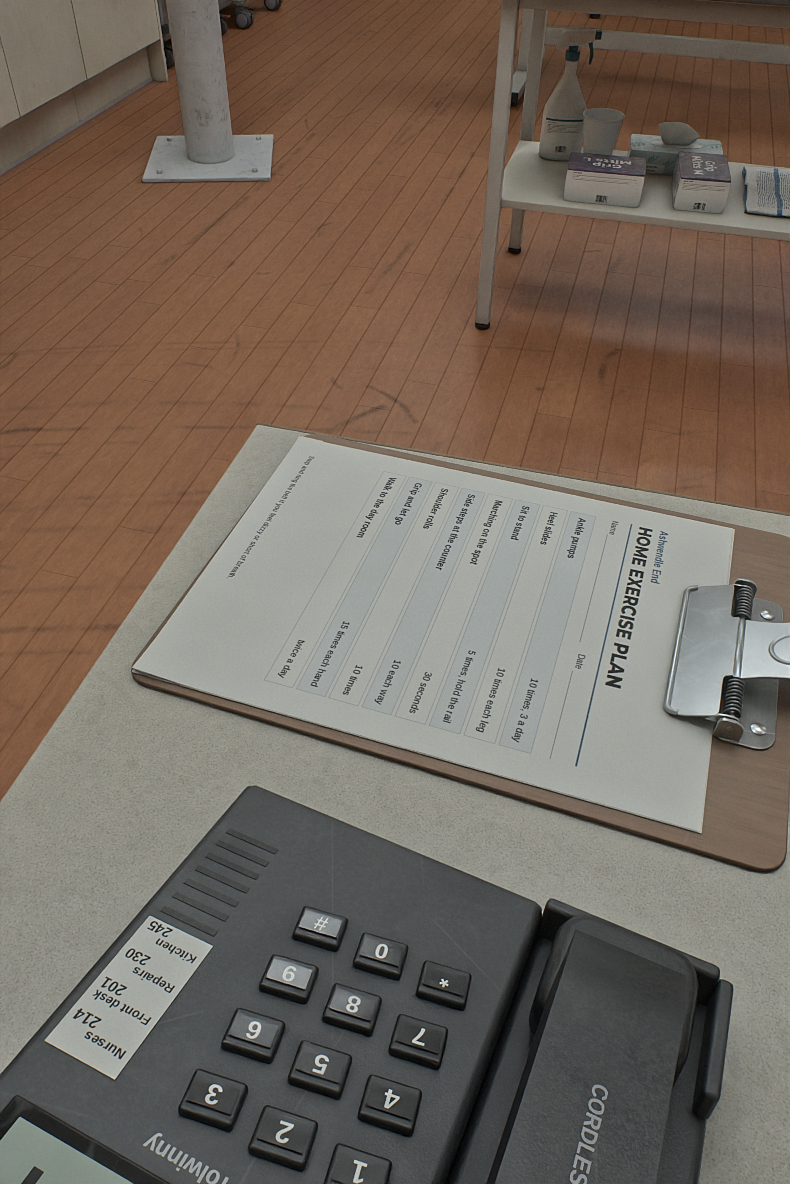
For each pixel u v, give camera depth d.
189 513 1.703
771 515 0.549
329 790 0.407
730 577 0.505
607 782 0.407
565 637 0.470
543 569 0.507
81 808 0.399
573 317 2.266
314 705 0.436
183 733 0.428
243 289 2.356
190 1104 0.261
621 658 0.460
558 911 0.334
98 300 2.304
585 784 0.406
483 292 2.149
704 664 0.449
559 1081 0.256
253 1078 0.273
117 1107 0.261
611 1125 0.247
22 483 1.763
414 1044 0.283
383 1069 0.279
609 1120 0.248
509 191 2.065
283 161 3.018
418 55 3.950
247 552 0.514
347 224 2.657
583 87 3.641
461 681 0.448
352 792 0.406
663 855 0.385
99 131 3.210
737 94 3.595
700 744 0.422
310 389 2.015
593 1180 0.234
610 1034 0.270
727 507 0.554
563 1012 0.274
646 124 3.324
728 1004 0.312
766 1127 0.312
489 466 0.581
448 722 0.430
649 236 2.618
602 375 2.070
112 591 1.551
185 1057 0.276
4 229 2.608
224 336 2.180
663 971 0.303
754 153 3.118
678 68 3.848
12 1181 0.241
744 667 0.441
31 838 0.388
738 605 0.472
